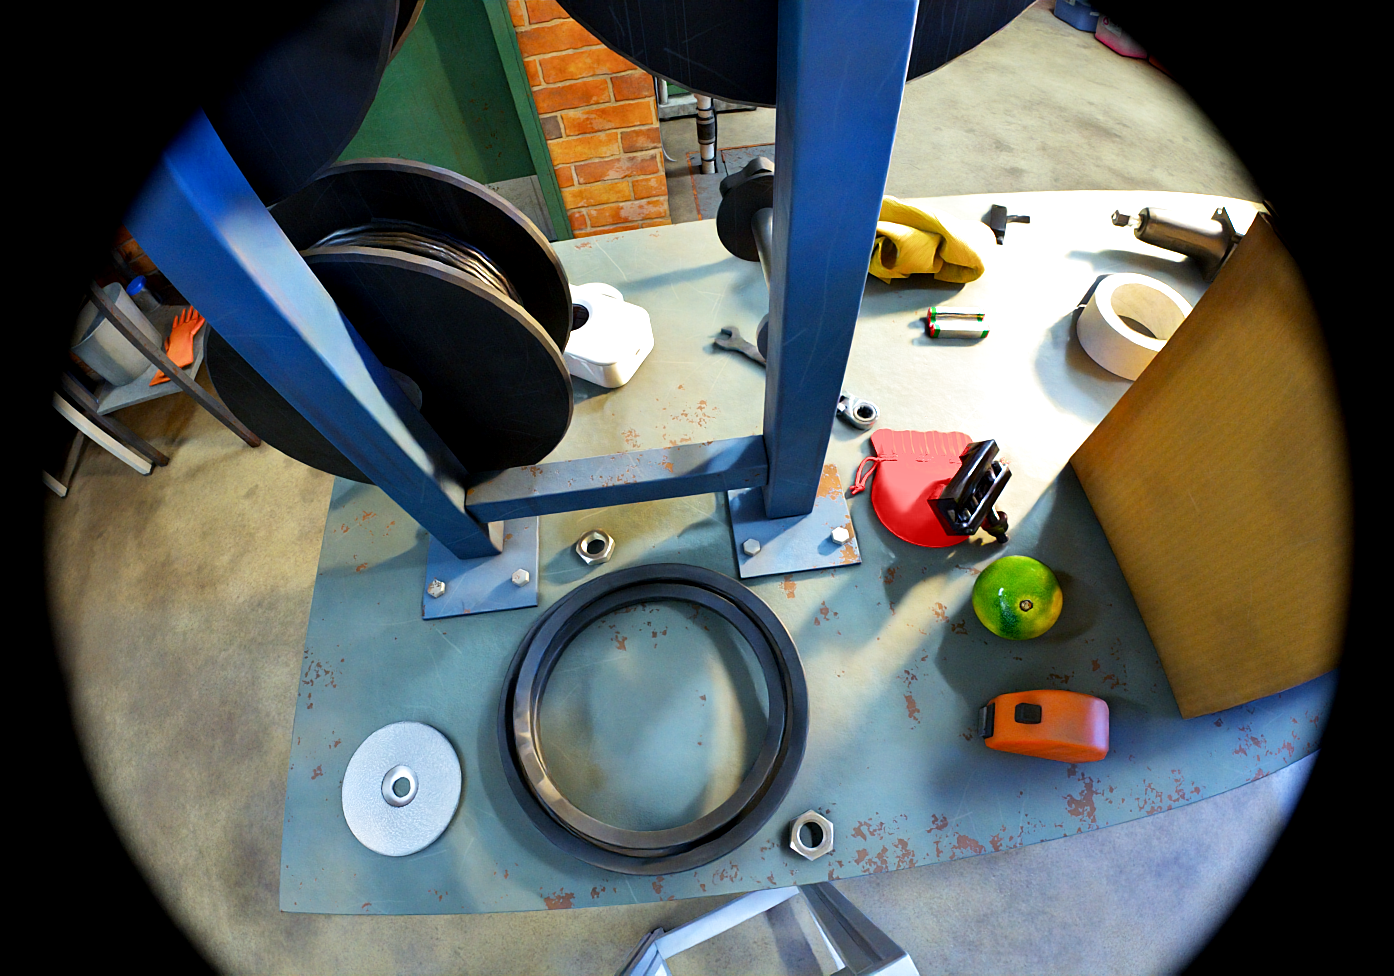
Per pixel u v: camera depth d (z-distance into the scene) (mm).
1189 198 659
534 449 444
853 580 462
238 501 1607
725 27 203
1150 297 535
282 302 239
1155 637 414
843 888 1080
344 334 289
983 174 2025
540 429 422
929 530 459
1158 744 386
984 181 2004
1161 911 988
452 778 412
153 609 1467
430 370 354
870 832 381
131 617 1461
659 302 617
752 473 424
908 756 401
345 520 525
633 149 1557
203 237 198
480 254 370
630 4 192
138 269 1570
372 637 471
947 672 425
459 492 417
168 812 1211
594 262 655
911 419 527
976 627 438
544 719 432
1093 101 2277
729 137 2225
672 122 2310
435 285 298
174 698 1345
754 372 565
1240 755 374
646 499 441
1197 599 367
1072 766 387
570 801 404
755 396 551
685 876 378
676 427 542
